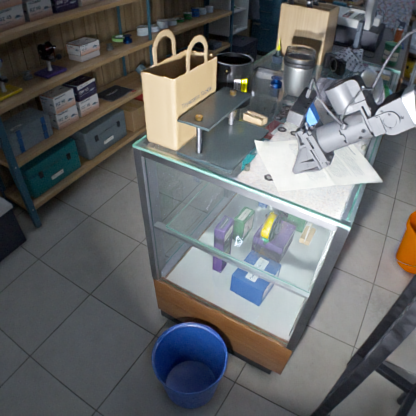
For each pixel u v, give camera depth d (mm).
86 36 2078
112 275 1722
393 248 1867
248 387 1316
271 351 1206
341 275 1732
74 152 2054
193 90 871
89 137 2115
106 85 2383
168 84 794
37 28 1464
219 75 1035
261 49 4125
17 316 1522
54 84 1687
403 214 2079
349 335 1478
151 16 2515
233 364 1390
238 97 929
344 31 1682
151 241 1189
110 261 1788
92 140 2148
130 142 2643
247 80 1044
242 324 1210
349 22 1639
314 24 1350
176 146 906
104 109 2100
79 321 1522
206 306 1264
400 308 1015
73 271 1733
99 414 1220
